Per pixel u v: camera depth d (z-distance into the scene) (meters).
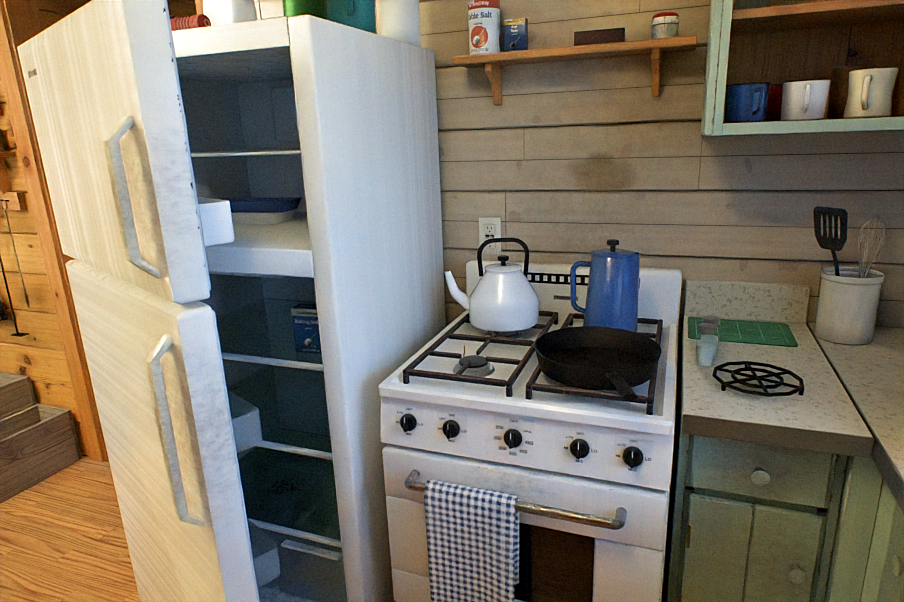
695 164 1.540
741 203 1.526
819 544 1.133
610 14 1.516
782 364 1.282
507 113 1.678
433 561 1.271
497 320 1.513
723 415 1.070
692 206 1.569
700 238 1.584
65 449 2.725
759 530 1.147
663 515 1.120
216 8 1.312
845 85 1.289
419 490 1.245
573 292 1.495
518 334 1.594
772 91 1.334
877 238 1.440
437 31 1.686
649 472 1.116
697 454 1.151
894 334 1.431
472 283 1.777
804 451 1.077
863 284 1.328
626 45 1.406
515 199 1.736
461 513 1.210
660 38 1.379
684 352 1.371
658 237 1.622
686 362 1.313
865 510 1.066
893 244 1.431
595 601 1.227
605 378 1.149
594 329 1.385
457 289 1.579
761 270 1.552
